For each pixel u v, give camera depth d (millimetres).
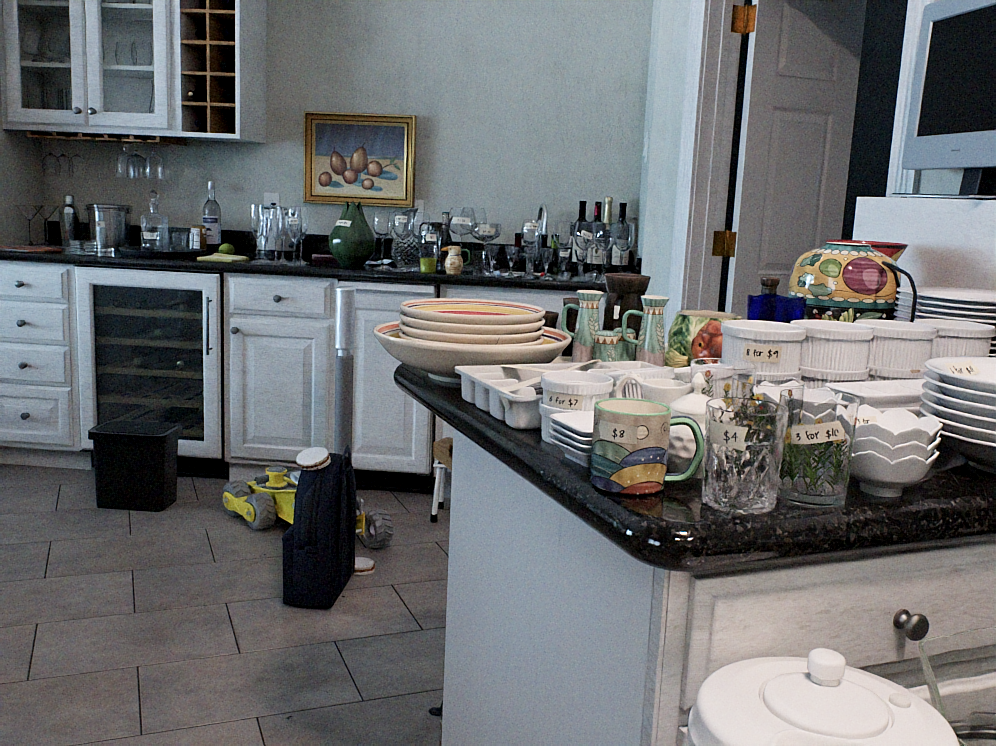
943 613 1072
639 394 1218
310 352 3828
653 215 3558
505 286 3680
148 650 2547
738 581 966
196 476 4082
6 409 3985
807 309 1878
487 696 1416
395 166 4202
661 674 968
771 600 976
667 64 3454
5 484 3855
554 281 3661
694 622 957
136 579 2996
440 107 4167
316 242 4299
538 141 4154
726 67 3265
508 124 4153
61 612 2745
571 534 1139
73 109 3960
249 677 2431
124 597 2863
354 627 2737
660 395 1151
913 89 2271
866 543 991
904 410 1090
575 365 1518
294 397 3861
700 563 920
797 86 3324
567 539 1149
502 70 4117
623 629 1026
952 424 1135
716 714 851
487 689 1415
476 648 1455
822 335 1404
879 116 4938
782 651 994
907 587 1044
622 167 4141
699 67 3247
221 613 2786
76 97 3978
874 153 4970
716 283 3421
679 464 1079
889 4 4835
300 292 3783
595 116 4114
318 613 2816
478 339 1510
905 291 1735
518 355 1486
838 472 992
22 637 2586
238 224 4339
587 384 1173
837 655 892
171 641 2602
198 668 2464
